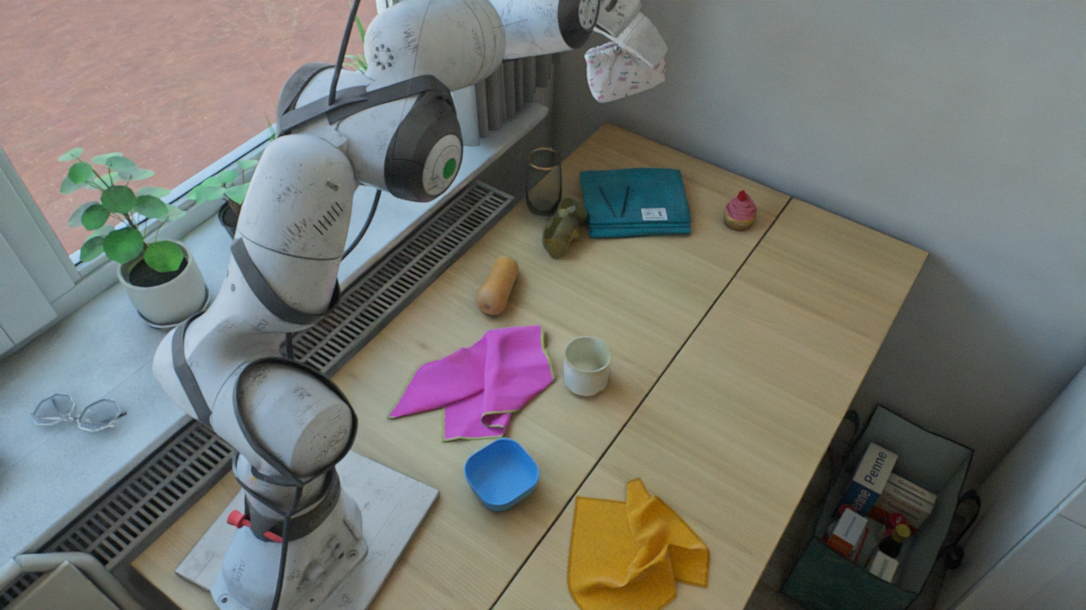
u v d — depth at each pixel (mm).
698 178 1719
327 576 1104
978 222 1507
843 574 1678
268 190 787
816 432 1301
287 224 790
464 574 1134
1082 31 1220
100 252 1127
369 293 1550
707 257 1561
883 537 1815
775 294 1499
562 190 1686
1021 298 1555
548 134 1990
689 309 1471
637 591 1121
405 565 1141
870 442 1969
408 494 1198
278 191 784
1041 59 1275
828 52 1465
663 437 1289
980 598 1509
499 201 1693
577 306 1471
